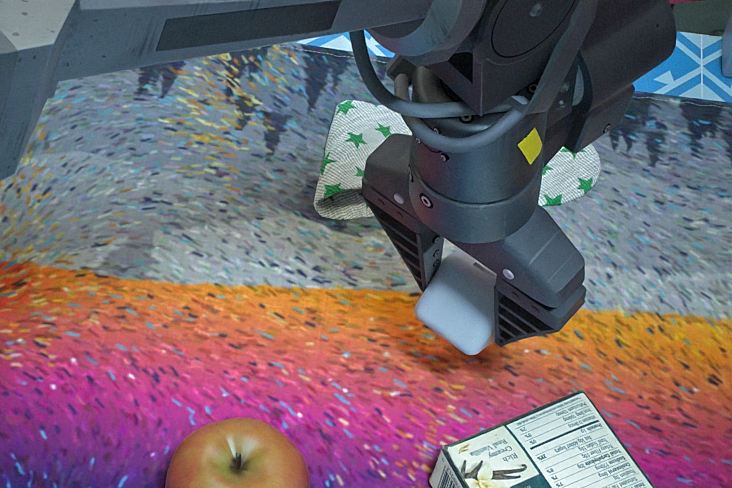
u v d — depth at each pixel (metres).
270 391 0.865
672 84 1.037
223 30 0.497
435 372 0.881
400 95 0.657
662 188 0.979
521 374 0.884
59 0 0.439
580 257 0.726
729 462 0.858
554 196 0.964
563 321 0.740
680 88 1.036
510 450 0.806
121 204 0.940
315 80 1.016
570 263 0.723
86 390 0.857
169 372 0.868
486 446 0.807
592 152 0.989
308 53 1.031
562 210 0.962
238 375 0.870
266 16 0.506
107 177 0.952
